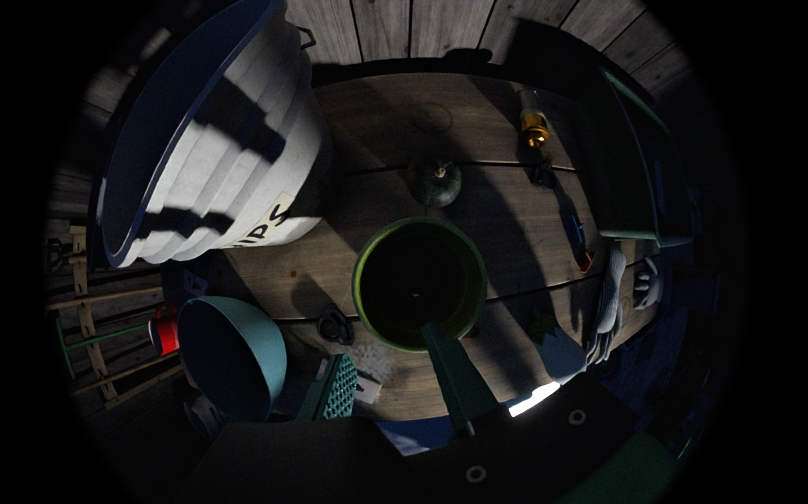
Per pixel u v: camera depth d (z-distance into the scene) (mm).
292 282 283
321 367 281
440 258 246
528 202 275
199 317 204
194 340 195
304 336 286
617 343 282
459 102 270
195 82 96
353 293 170
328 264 281
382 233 169
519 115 255
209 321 224
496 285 280
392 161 275
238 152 76
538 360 284
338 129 274
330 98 272
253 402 211
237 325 165
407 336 188
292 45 71
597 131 203
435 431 426
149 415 312
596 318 264
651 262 255
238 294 285
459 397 52
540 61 226
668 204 200
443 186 229
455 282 220
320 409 66
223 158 72
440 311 220
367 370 285
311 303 284
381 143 275
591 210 273
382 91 271
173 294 288
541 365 284
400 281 277
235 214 107
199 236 98
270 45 54
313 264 282
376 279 221
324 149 190
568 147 269
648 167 202
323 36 192
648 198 134
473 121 271
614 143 173
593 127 209
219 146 66
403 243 225
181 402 619
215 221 101
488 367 285
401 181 276
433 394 287
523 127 245
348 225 279
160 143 104
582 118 227
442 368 70
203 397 668
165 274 287
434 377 286
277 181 135
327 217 279
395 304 247
